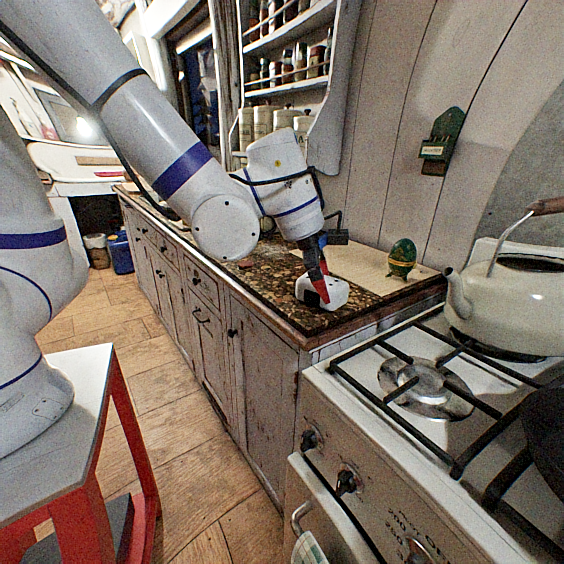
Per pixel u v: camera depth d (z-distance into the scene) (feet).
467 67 2.471
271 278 2.756
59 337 6.853
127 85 1.150
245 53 4.279
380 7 2.922
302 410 1.818
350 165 3.557
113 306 8.110
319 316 2.179
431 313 2.125
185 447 4.483
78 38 1.096
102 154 10.038
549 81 2.221
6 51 8.588
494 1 2.392
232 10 4.545
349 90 3.290
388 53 2.891
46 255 1.883
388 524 1.409
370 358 1.815
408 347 1.916
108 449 4.449
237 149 4.791
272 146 1.705
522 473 1.255
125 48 1.186
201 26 5.830
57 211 8.680
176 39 6.780
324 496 1.761
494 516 1.122
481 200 2.525
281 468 3.227
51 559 2.887
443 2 2.581
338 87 3.216
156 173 1.283
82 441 1.732
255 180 1.787
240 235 1.411
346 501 1.667
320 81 3.270
